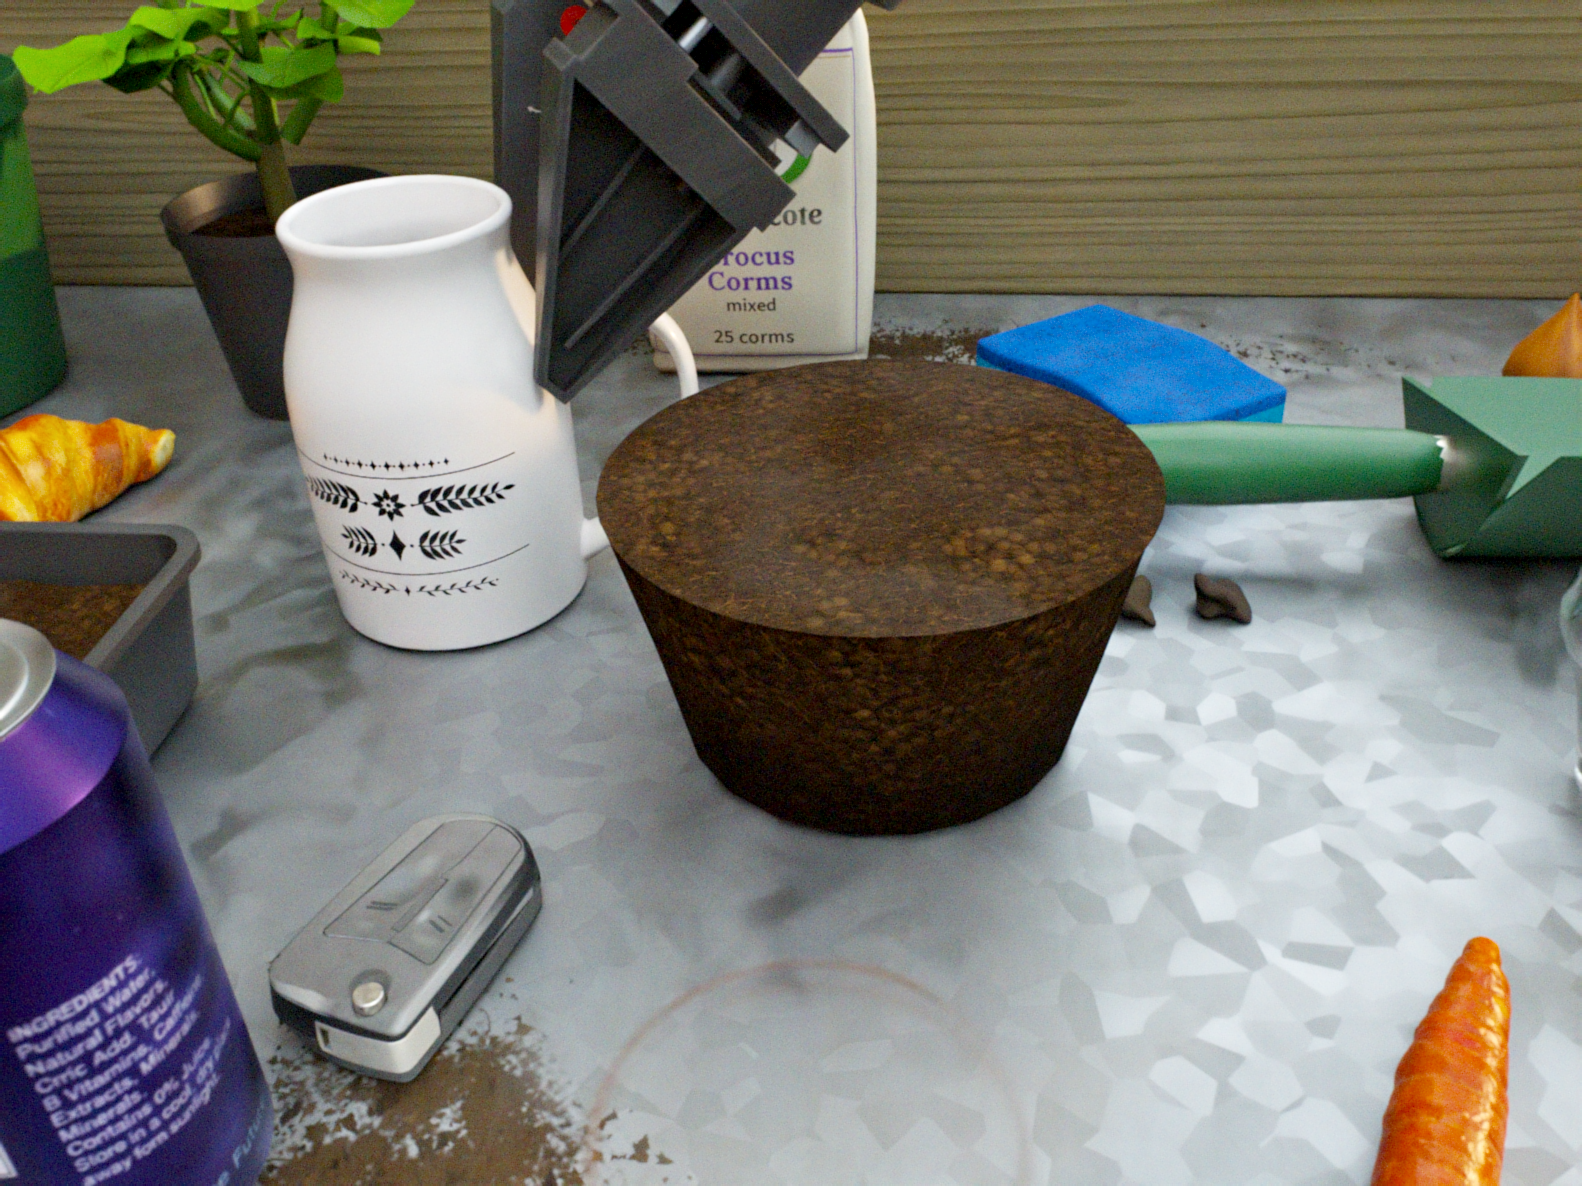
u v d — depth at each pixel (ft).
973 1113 0.956
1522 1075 0.965
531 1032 1.026
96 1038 0.760
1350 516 1.582
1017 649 1.025
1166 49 1.943
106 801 0.731
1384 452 1.451
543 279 1.262
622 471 1.200
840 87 1.718
